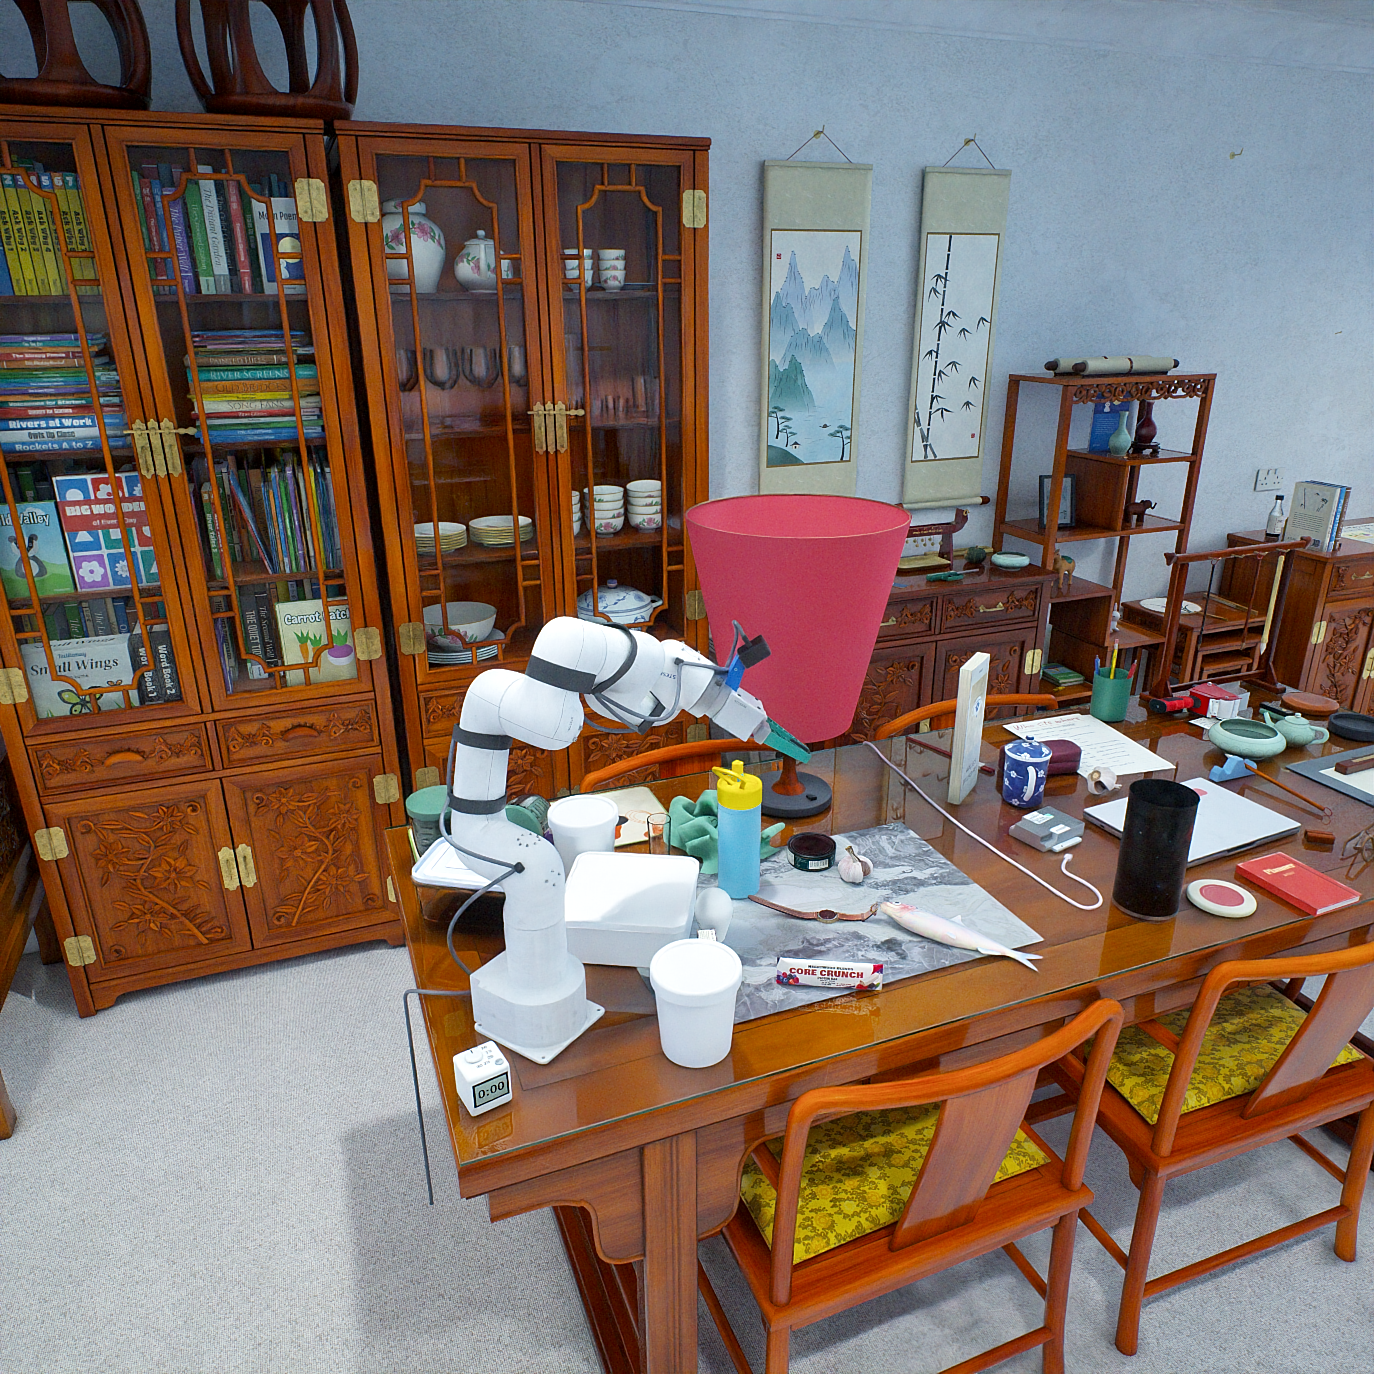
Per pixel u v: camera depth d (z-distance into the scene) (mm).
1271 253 3729
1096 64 3231
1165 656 2391
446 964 1524
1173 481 3923
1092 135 3309
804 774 2055
